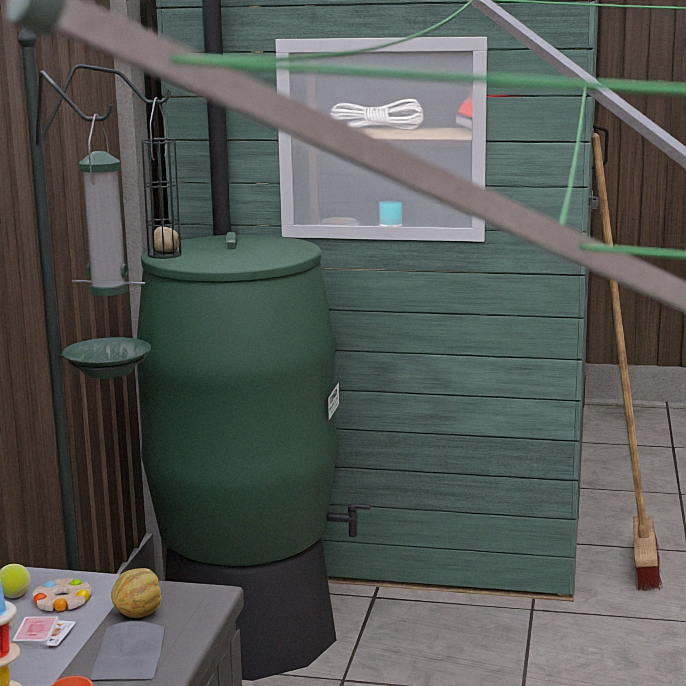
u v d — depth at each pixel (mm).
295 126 662
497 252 3362
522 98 3237
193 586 2481
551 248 791
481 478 3550
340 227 3422
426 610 3567
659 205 5065
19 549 2888
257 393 3011
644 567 3672
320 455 3168
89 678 2159
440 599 3627
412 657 3320
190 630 2313
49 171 2973
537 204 3305
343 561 3711
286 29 3310
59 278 3045
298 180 4982
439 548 3643
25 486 2899
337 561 3715
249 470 3059
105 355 2604
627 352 5256
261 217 3468
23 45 2386
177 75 619
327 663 3298
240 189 3458
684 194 5032
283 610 3231
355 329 3503
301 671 3262
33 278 2911
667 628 3439
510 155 3284
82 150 3143
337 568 3721
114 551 3464
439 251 3393
